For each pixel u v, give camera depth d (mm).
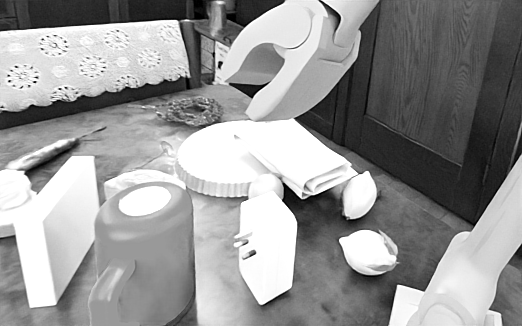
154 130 843
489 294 400
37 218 428
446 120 1643
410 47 1700
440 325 382
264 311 496
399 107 1794
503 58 1429
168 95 1002
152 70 995
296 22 353
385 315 515
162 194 451
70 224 489
